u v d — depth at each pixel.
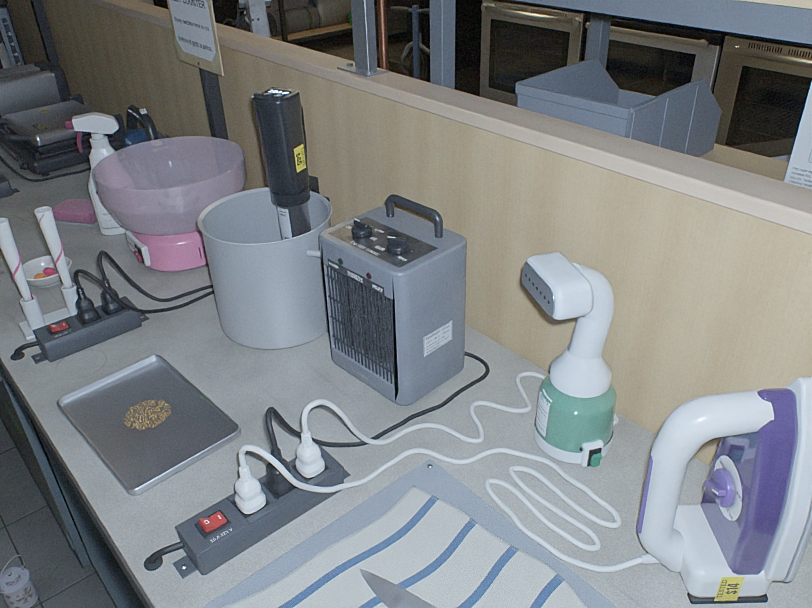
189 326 1.247
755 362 0.832
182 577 0.807
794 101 3.624
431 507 0.873
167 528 0.869
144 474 0.943
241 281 1.108
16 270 1.184
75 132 1.878
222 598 0.775
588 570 0.802
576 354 0.888
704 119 1.221
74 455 0.982
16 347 1.208
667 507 0.727
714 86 3.414
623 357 0.988
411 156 1.187
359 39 1.224
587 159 0.903
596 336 0.867
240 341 1.183
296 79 1.373
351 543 0.831
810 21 0.720
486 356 1.148
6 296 1.353
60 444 1.002
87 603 1.806
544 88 1.214
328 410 1.047
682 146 1.201
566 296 0.787
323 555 0.818
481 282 1.168
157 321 1.264
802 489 0.674
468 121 1.044
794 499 0.678
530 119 0.996
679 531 0.787
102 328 1.202
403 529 0.846
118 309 1.218
